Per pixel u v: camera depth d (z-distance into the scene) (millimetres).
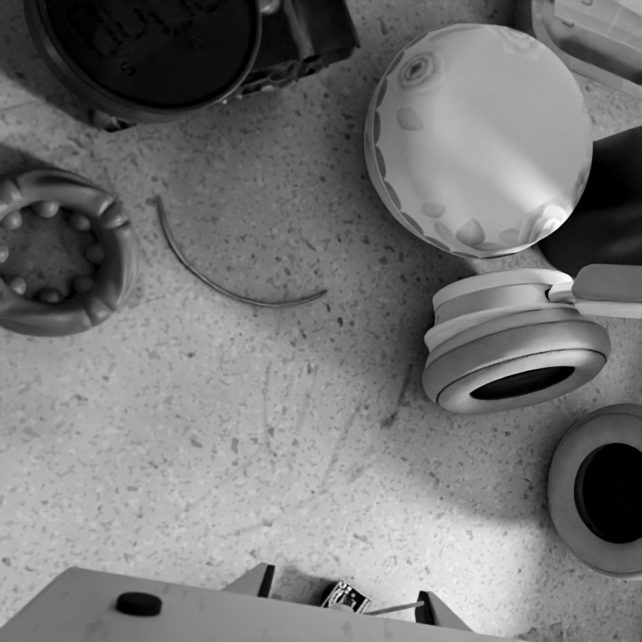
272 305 496
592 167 529
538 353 483
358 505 532
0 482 438
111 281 438
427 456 553
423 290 544
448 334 497
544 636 606
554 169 488
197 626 148
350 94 513
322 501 521
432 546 559
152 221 465
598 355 509
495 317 488
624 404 568
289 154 498
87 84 343
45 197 424
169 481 477
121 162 455
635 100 601
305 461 514
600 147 536
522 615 596
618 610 637
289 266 502
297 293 505
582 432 569
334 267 515
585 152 499
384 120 462
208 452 487
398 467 544
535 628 602
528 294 497
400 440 543
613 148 522
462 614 573
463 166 461
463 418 564
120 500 466
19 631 131
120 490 466
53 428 448
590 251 542
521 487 589
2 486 438
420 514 553
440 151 455
